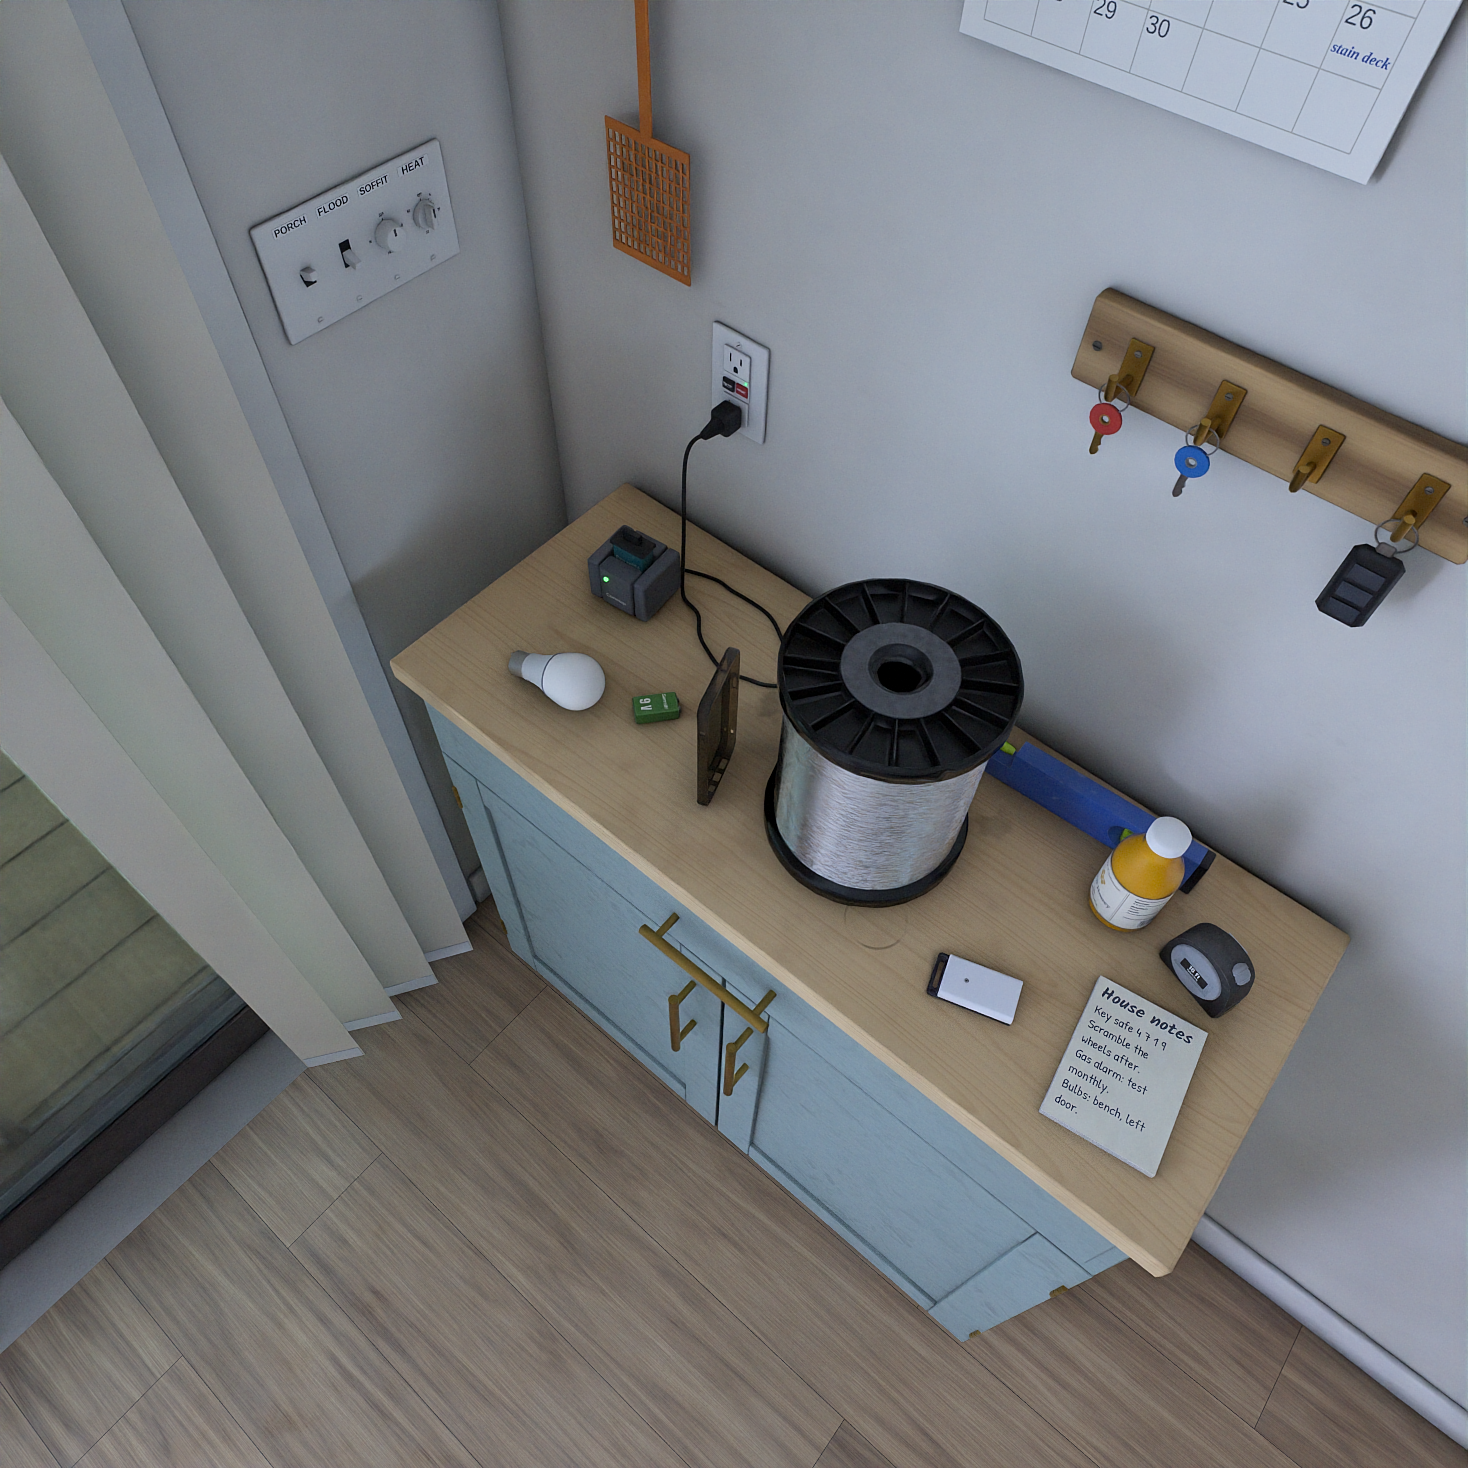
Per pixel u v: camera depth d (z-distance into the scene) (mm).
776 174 902
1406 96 584
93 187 746
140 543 940
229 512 992
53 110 703
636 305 1126
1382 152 607
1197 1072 933
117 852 1140
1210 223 701
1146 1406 1530
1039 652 1063
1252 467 791
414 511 1265
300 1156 1686
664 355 1148
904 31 753
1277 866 1037
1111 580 945
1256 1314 1600
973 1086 920
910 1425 1509
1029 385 872
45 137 714
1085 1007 959
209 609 1022
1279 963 993
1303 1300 1542
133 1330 1546
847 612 922
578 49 956
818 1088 1204
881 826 901
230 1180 1663
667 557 1175
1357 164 619
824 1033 1049
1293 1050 1205
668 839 1047
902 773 817
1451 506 698
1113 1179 881
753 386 1079
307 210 944
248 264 935
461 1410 1503
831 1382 1535
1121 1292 1612
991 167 775
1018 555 999
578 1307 1579
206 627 1039
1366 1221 1329
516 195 1125
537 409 1337
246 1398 1503
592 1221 1645
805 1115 1308
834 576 1200
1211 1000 947
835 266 923
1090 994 970
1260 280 704
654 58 908
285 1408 1498
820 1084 1190
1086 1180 880
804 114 848
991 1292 1246
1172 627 934
